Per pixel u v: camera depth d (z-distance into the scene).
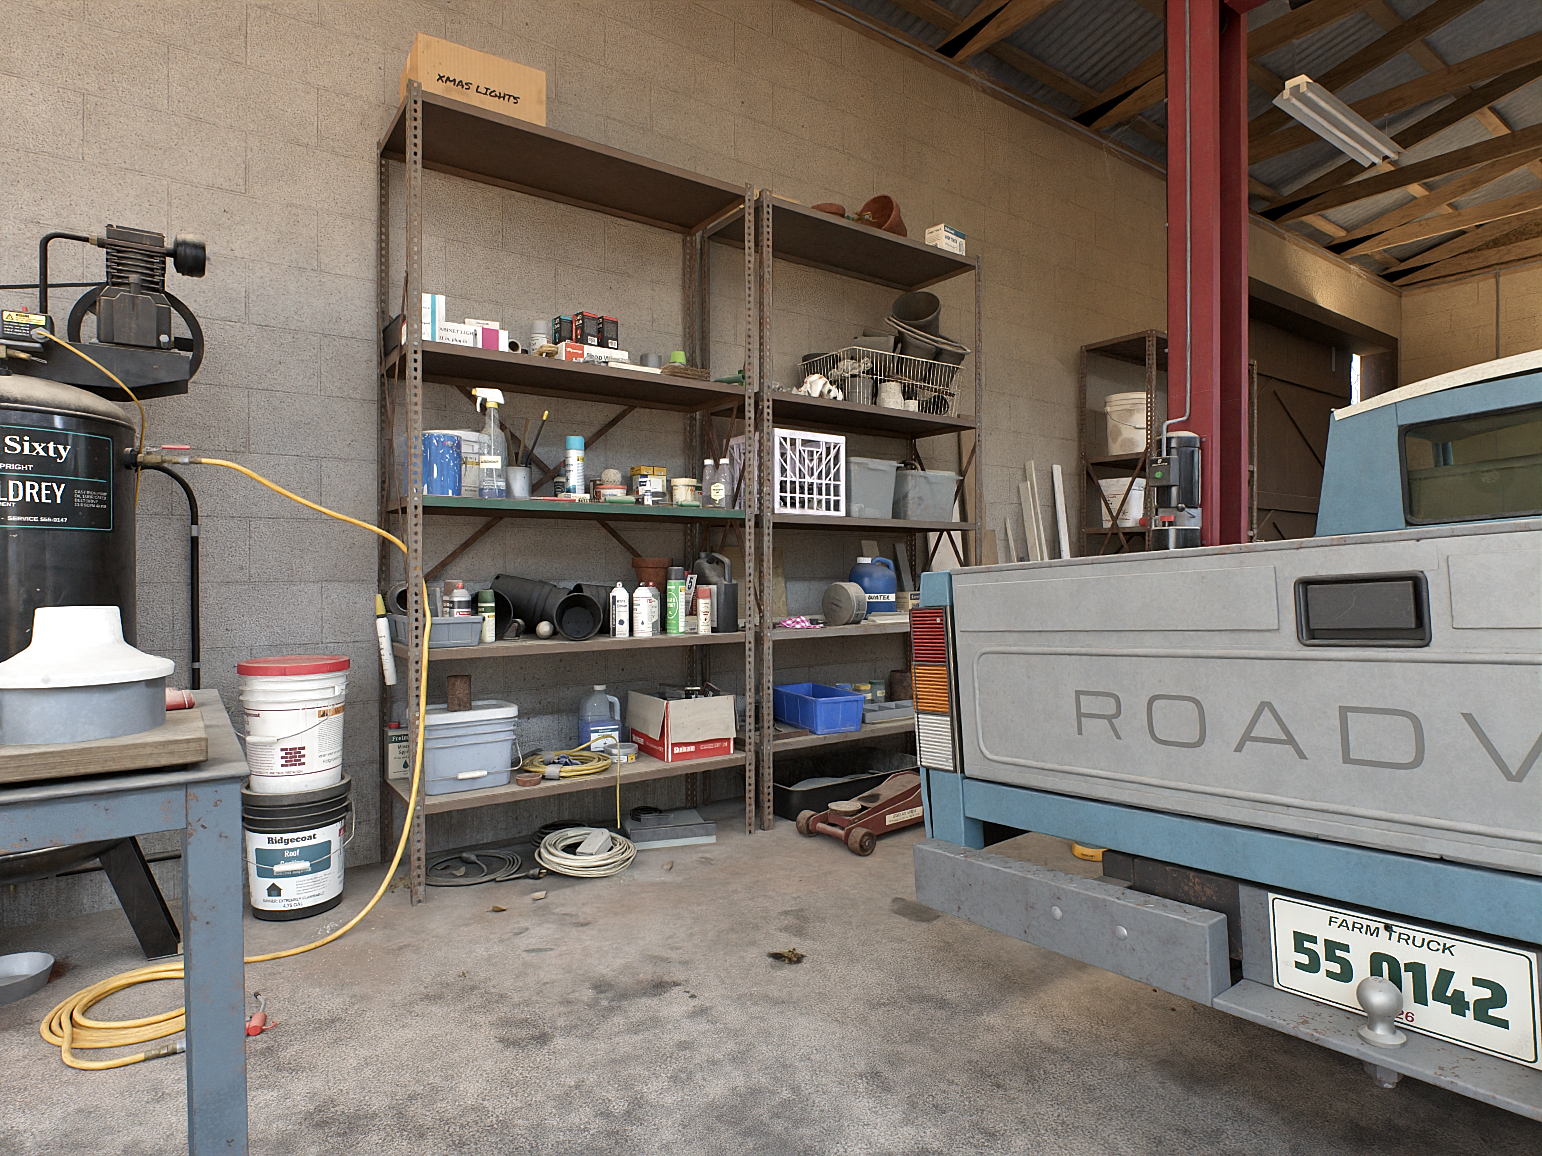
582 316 3.029
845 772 4.010
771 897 2.599
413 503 2.510
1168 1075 1.671
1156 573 1.326
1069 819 1.481
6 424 1.842
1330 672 1.133
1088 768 1.443
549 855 2.780
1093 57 4.969
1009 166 4.773
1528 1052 0.994
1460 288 7.740
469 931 2.350
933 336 3.932
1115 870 1.439
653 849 3.045
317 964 2.146
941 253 3.785
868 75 4.158
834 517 3.444
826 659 4.042
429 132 2.755
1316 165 6.356
